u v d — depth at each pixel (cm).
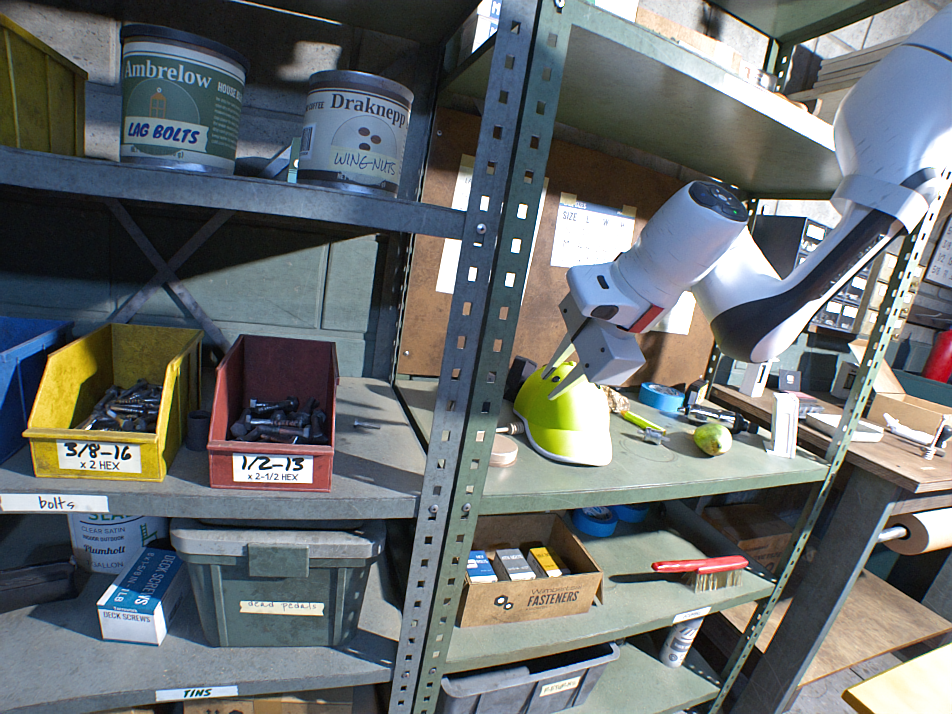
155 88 39.2
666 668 110.8
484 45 59.3
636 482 69.0
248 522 58.5
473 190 46.7
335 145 47.6
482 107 87.2
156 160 41.2
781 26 96.9
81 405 52.6
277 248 84.7
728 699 116.7
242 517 49.8
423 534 57.8
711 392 127.0
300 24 73.5
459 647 70.6
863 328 124.3
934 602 131.8
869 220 36.7
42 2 61.3
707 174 106.9
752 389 121.4
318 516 52.7
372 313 94.4
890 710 33.9
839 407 130.1
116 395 59.7
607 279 52.0
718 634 120.9
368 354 96.7
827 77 103.2
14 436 45.7
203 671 56.9
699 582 91.1
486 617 75.2
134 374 63.9
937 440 96.0
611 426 92.1
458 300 49.8
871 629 119.8
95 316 77.6
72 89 48.1
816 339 144.1
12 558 66.9
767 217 113.8
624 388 121.1
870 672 131.7
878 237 37.1
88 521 65.2
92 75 65.9
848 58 98.9
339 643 65.3
